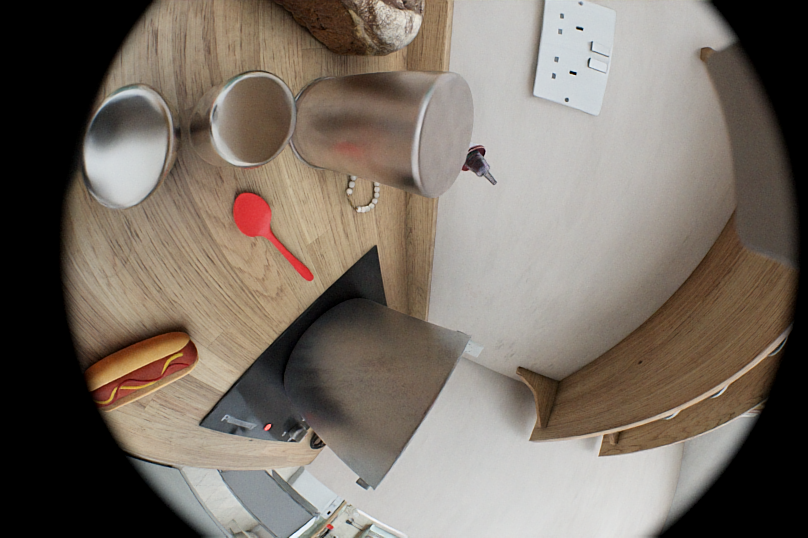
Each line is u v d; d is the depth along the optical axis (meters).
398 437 0.165
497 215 0.349
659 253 0.220
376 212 0.339
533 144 0.255
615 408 0.236
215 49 0.062
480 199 0.348
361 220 0.313
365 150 0.131
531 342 0.491
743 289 0.070
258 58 0.097
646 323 0.274
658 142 0.155
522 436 0.494
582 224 0.278
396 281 0.501
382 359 0.230
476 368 0.691
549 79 0.187
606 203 0.241
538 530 0.210
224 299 0.149
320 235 0.250
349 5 0.078
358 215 0.303
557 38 0.149
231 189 0.132
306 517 0.621
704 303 0.141
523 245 0.355
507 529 0.238
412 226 0.435
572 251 0.310
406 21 0.104
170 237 0.089
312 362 0.232
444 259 0.474
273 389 0.227
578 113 0.200
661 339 0.213
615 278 0.287
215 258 0.134
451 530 0.255
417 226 0.428
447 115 0.127
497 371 0.675
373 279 0.397
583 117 0.199
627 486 0.225
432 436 0.509
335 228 0.270
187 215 0.100
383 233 0.380
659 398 0.151
